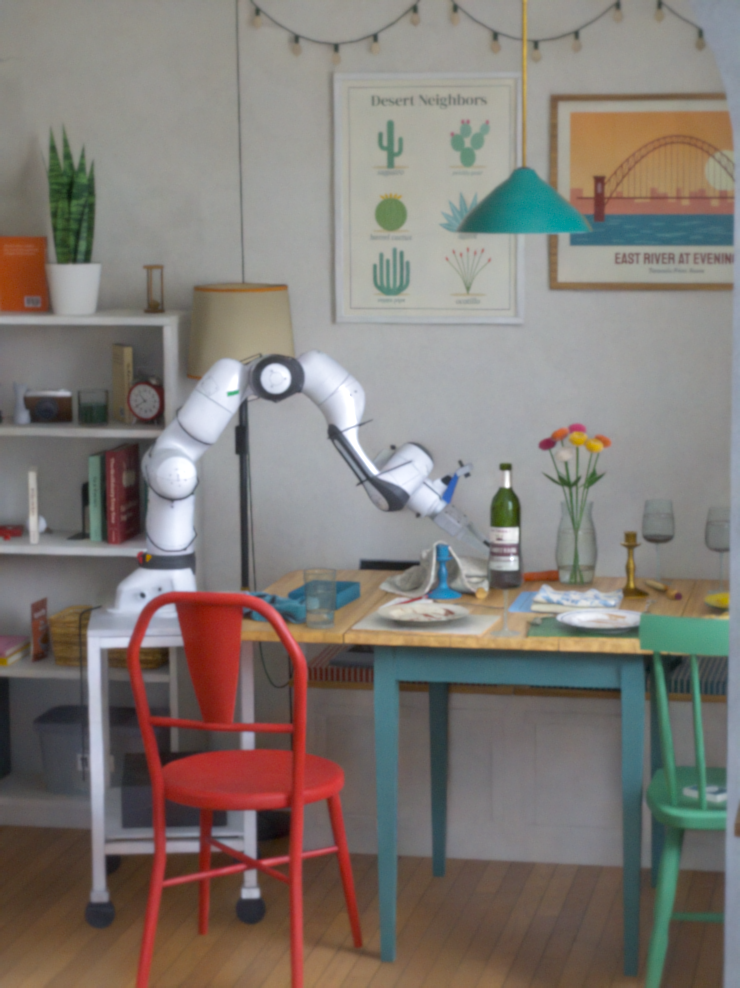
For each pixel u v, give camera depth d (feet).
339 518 22.011
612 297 21.272
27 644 22.487
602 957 18.419
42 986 17.876
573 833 20.713
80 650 19.641
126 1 21.746
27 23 21.947
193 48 21.687
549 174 21.233
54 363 22.278
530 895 19.930
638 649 17.474
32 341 22.290
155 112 21.831
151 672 21.619
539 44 21.099
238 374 19.347
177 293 22.018
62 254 21.556
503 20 21.130
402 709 20.855
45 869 20.731
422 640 17.771
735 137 9.933
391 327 21.683
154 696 22.526
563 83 21.104
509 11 21.110
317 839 21.180
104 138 21.954
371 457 21.878
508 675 17.886
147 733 17.406
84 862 20.924
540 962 18.318
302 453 21.995
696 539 21.417
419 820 20.959
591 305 21.317
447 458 21.746
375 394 21.793
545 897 19.875
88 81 21.911
